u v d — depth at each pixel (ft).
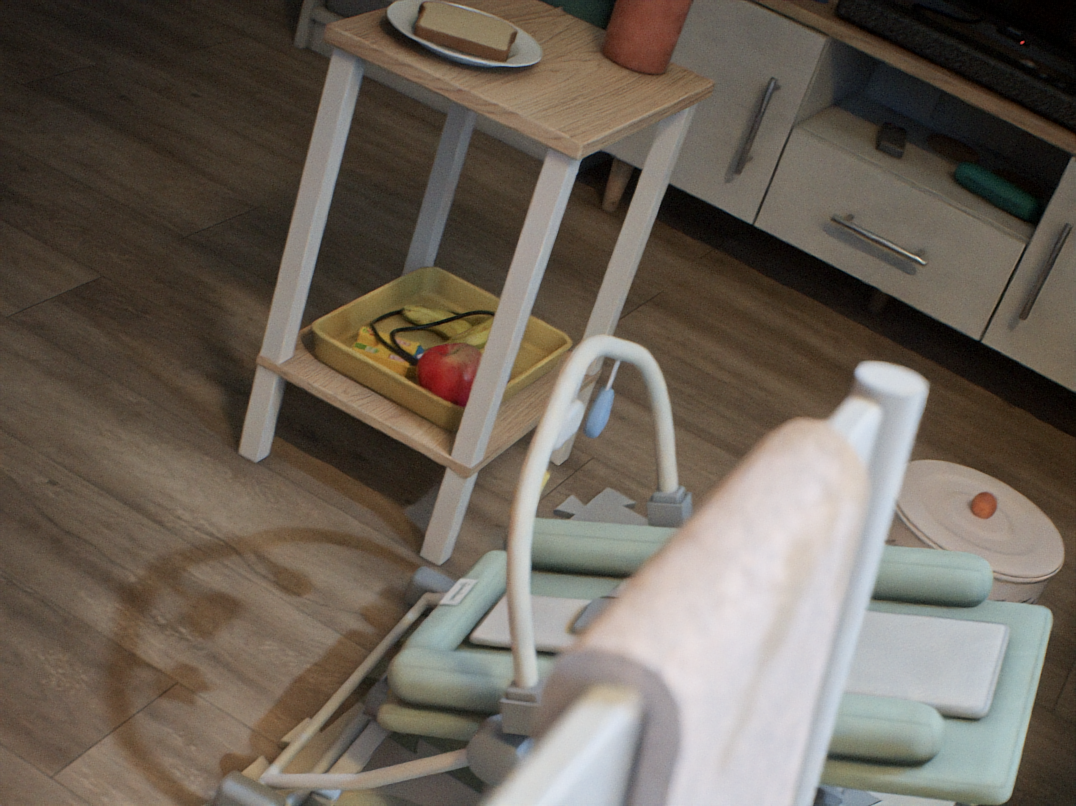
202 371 6.890
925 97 9.516
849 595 2.134
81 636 5.427
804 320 9.196
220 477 6.351
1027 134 9.358
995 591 6.837
